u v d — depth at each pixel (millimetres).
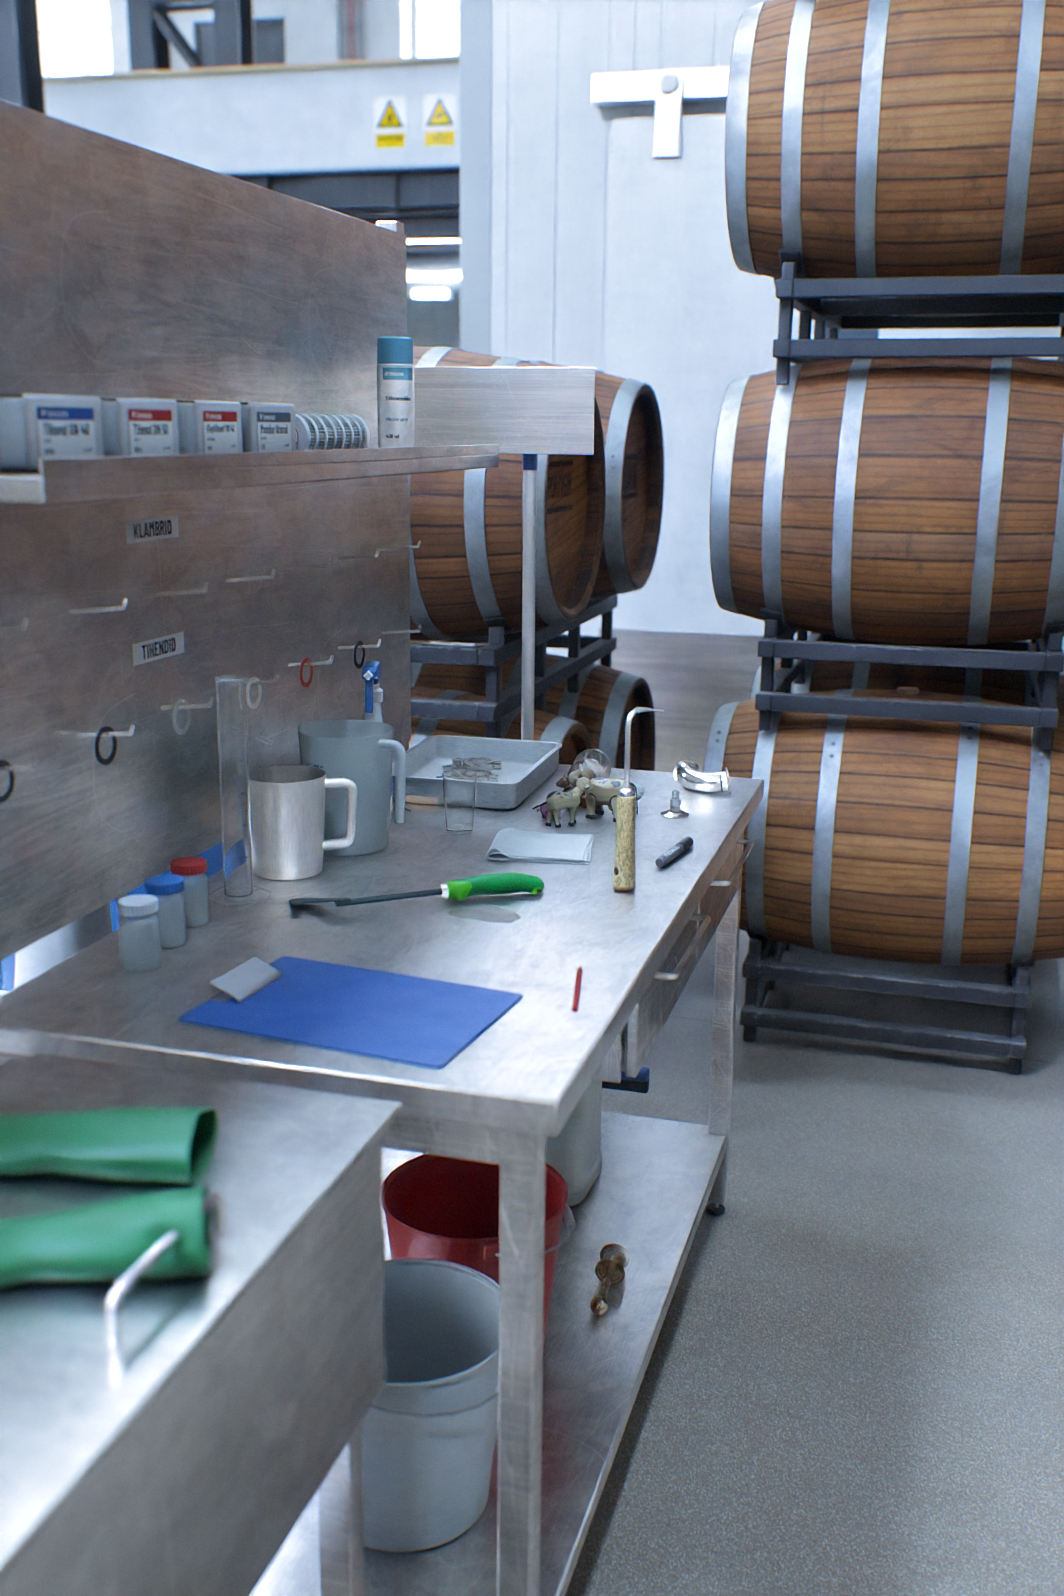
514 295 6099
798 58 3306
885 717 3628
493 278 6107
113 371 1974
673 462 5967
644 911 2118
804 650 3643
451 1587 1862
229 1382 1202
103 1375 1072
